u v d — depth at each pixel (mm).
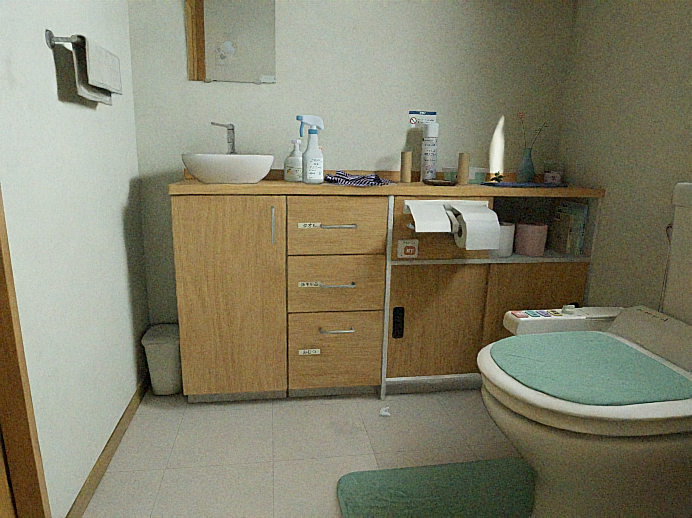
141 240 1726
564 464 872
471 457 1386
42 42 972
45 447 962
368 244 1568
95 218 1273
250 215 1487
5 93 833
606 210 1647
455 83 1793
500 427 944
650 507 945
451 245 1611
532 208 1941
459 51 1768
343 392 1742
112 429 1373
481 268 1670
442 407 1665
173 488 1230
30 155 924
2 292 817
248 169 1495
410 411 1635
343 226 1502
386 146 1808
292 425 1537
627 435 809
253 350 1591
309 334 1608
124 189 1531
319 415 1600
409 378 1717
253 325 1571
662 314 1128
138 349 1662
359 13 1684
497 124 1854
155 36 1601
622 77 1553
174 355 1670
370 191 1520
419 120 1804
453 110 1815
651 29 1422
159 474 1282
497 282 1674
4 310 824
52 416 998
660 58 1393
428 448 1427
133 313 1611
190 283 1507
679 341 1013
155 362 1662
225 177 1501
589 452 833
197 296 1520
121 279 1488
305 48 1684
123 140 1524
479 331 1726
